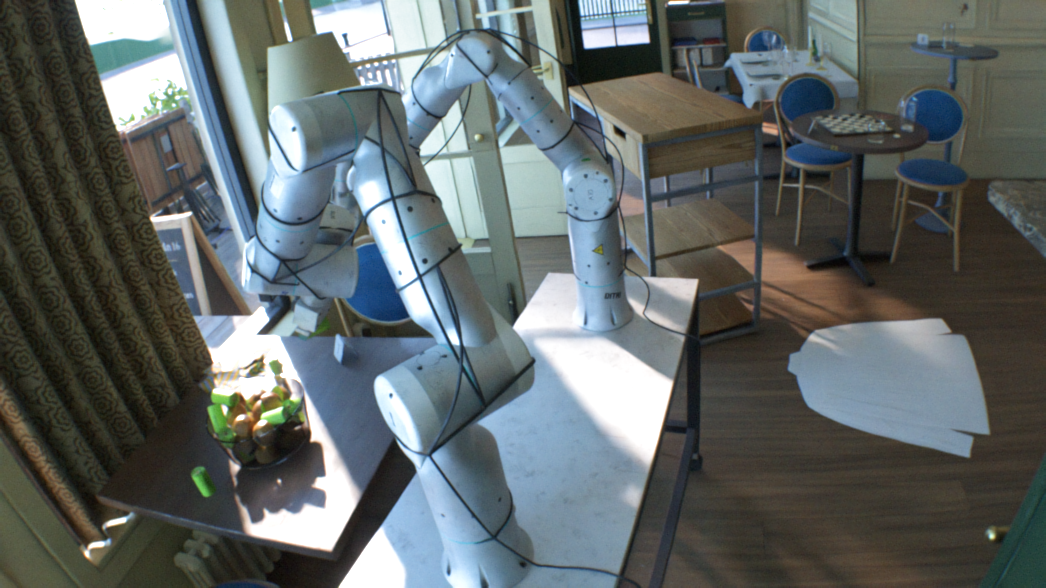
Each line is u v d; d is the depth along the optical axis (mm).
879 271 2874
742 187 4085
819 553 1617
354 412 1419
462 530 882
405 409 755
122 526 1382
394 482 2211
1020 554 1031
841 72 3669
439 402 772
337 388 1515
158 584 1454
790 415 2151
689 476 2002
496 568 929
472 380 797
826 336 2508
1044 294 2400
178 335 1709
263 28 2000
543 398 1359
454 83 1308
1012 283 2536
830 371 2307
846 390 2193
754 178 2301
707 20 6119
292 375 1599
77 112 1318
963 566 1425
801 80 3201
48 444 1251
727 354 2542
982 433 1822
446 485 836
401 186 801
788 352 2473
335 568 1886
